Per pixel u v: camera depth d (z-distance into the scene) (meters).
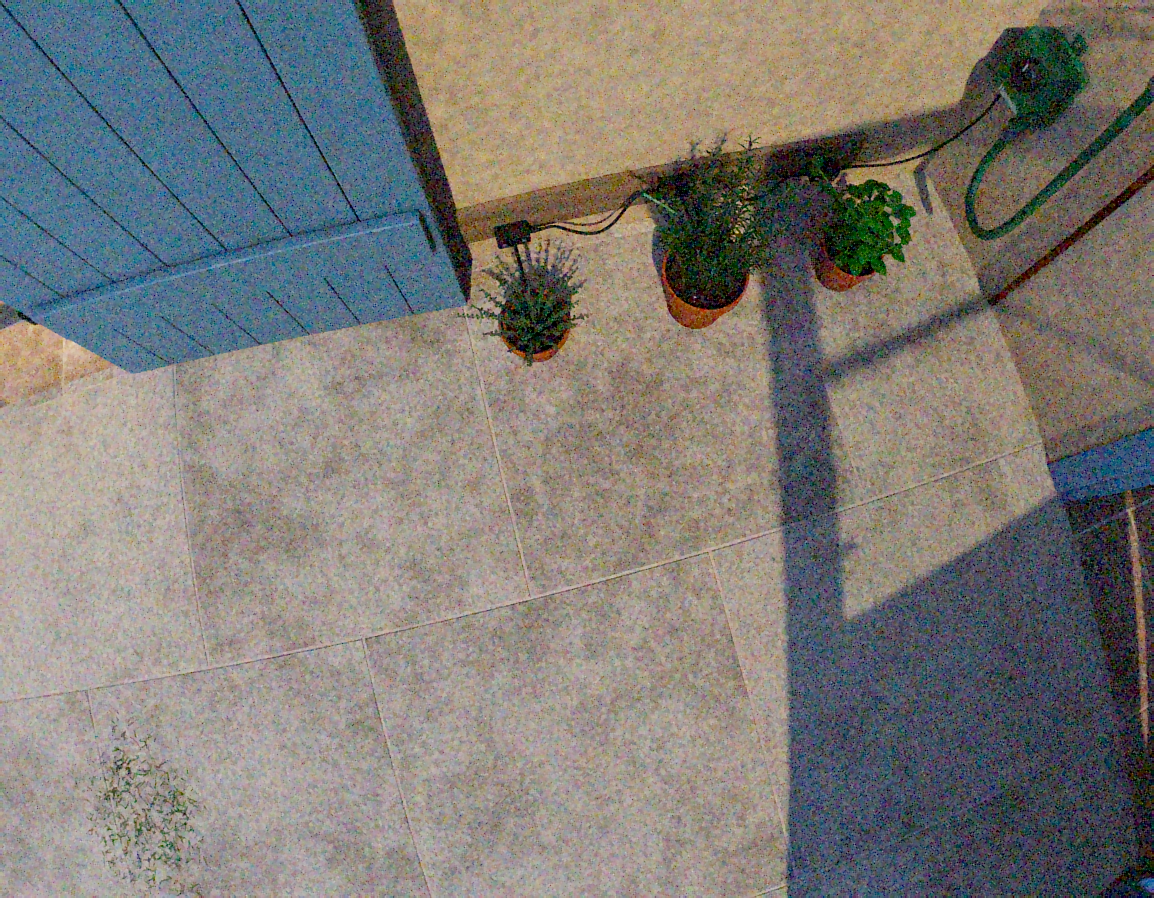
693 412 1.147
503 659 1.042
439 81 0.768
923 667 1.034
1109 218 0.837
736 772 0.995
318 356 1.172
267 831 0.958
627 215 1.218
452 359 1.171
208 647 1.037
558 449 1.130
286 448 1.129
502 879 0.948
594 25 0.741
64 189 0.621
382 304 1.104
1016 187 1.031
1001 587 1.067
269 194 0.749
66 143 0.557
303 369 1.166
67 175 0.602
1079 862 0.924
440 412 1.146
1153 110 0.684
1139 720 0.991
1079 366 0.993
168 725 0.999
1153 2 0.608
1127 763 0.970
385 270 0.996
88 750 0.978
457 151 0.914
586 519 1.101
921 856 0.947
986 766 0.985
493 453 1.128
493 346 1.177
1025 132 0.960
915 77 0.960
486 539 1.092
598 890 0.944
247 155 0.671
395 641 1.048
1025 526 1.094
